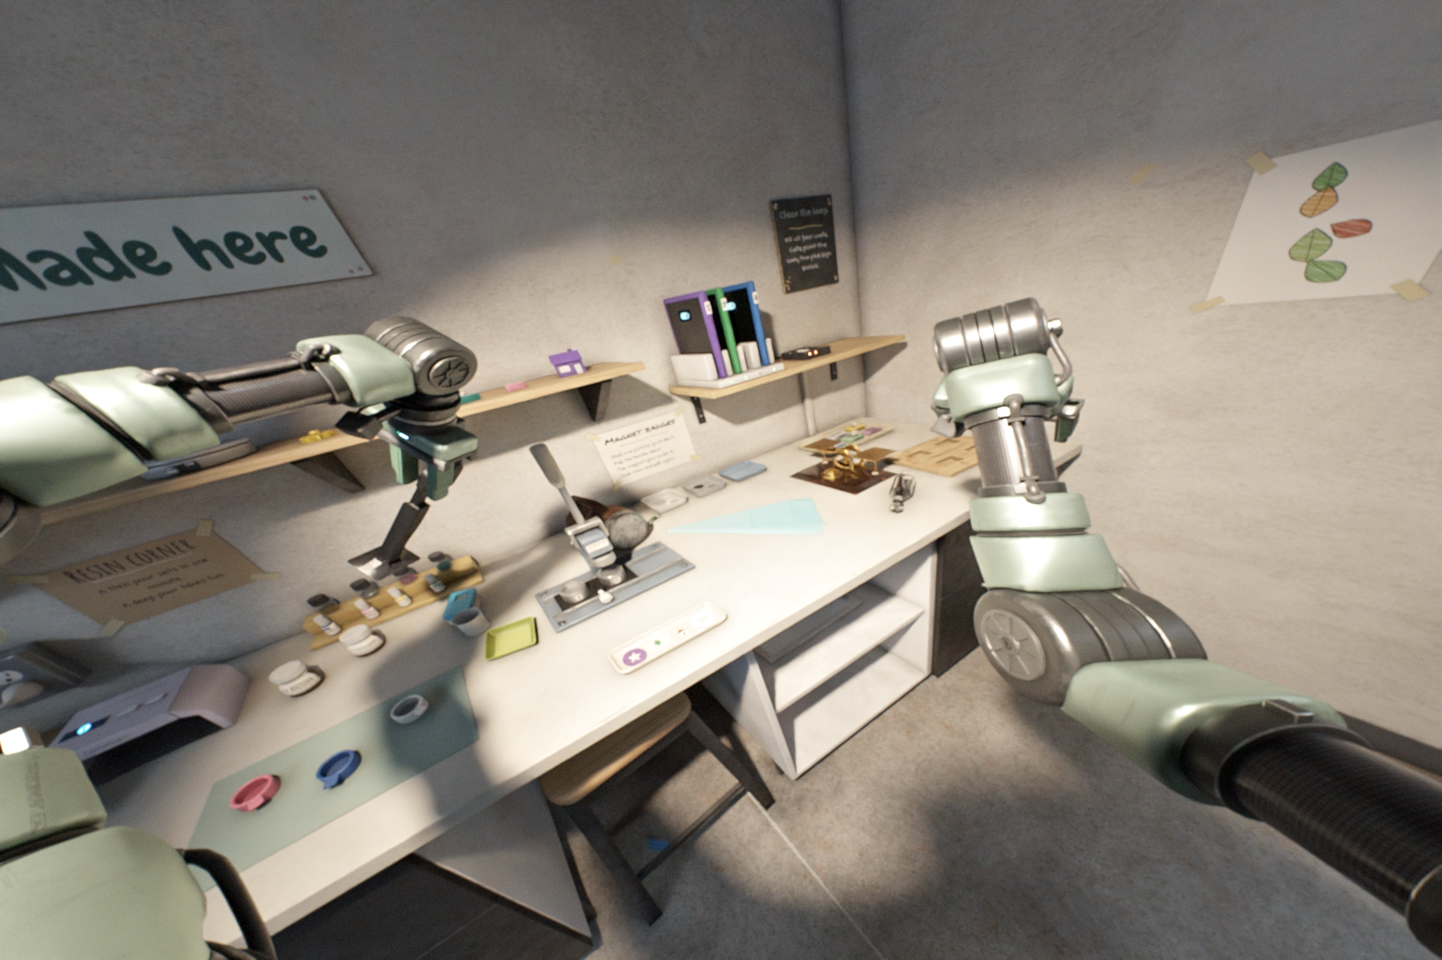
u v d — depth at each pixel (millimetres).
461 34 728
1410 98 589
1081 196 882
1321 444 815
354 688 749
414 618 916
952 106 961
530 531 1132
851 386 1533
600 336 1032
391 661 798
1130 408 1008
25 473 226
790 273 1221
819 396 1472
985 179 986
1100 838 948
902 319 1322
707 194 1030
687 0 866
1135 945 800
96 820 161
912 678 1286
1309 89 639
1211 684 221
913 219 1147
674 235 1028
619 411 1129
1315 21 609
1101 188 855
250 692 792
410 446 477
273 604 906
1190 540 1058
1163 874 879
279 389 312
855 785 1137
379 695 721
